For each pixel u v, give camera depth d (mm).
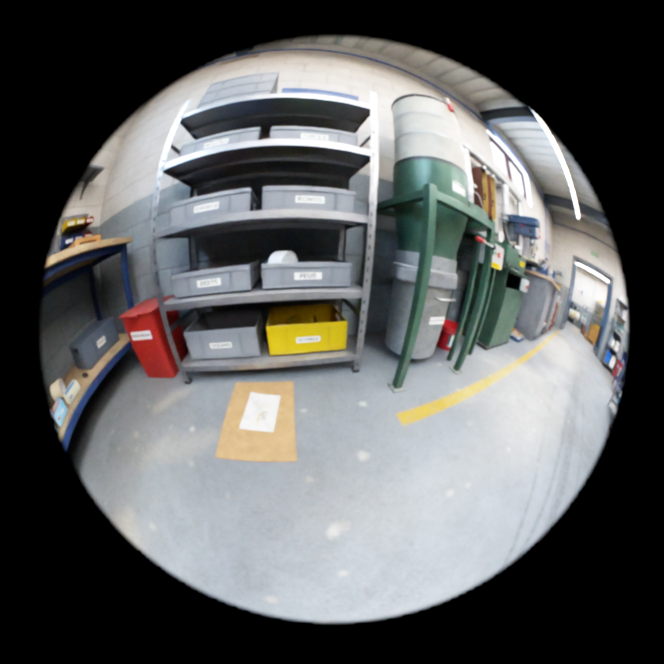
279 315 1118
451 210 619
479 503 277
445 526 248
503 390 795
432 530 250
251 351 866
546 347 1305
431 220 548
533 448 364
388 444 597
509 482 289
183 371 742
